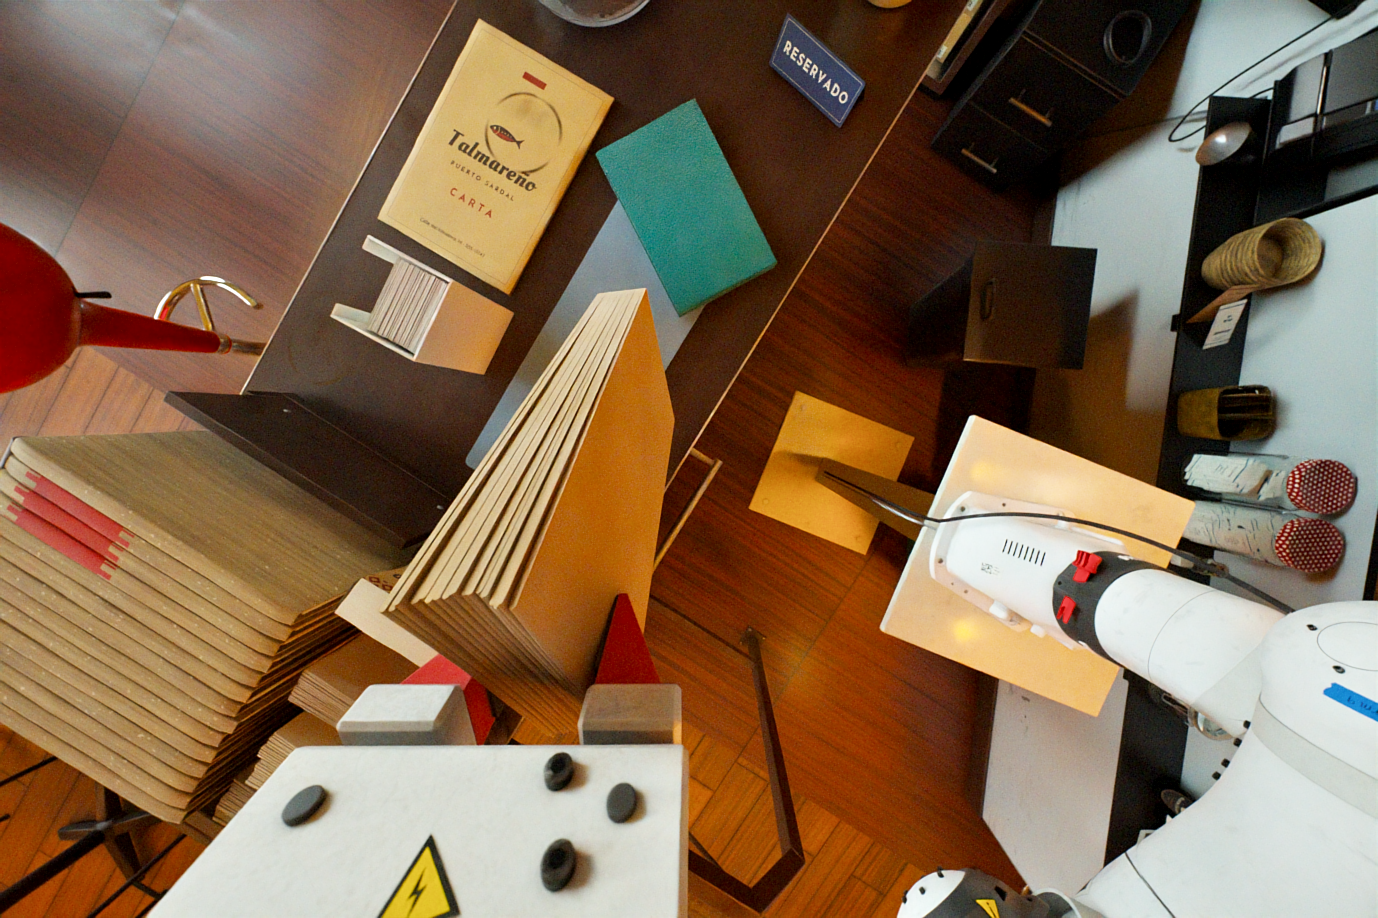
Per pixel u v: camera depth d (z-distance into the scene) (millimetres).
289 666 378
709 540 1544
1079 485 552
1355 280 716
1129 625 386
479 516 103
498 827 74
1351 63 685
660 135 521
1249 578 823
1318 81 712
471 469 563
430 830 73
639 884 67
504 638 99
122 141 1521
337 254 553
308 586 372
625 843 72
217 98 1505
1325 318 748
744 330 546
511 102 532
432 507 506
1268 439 811
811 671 1560
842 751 1573
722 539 1543
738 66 529
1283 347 800
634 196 523
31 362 769
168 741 351
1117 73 988
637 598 169
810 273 1487
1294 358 784
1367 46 673
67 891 1678
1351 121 684
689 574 1552
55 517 343
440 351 454
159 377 1562
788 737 1575
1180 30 1035
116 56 1506
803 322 1496
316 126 1502
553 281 548
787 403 1512
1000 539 494
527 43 534
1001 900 267
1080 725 1149
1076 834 1135
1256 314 844
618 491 155
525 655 106
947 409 1499
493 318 514
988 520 516
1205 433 821
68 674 349
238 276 1536
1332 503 694
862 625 1546
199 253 1535
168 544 342
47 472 341
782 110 530
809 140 532
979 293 1062
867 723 1565
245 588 342
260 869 68
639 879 68
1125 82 988
